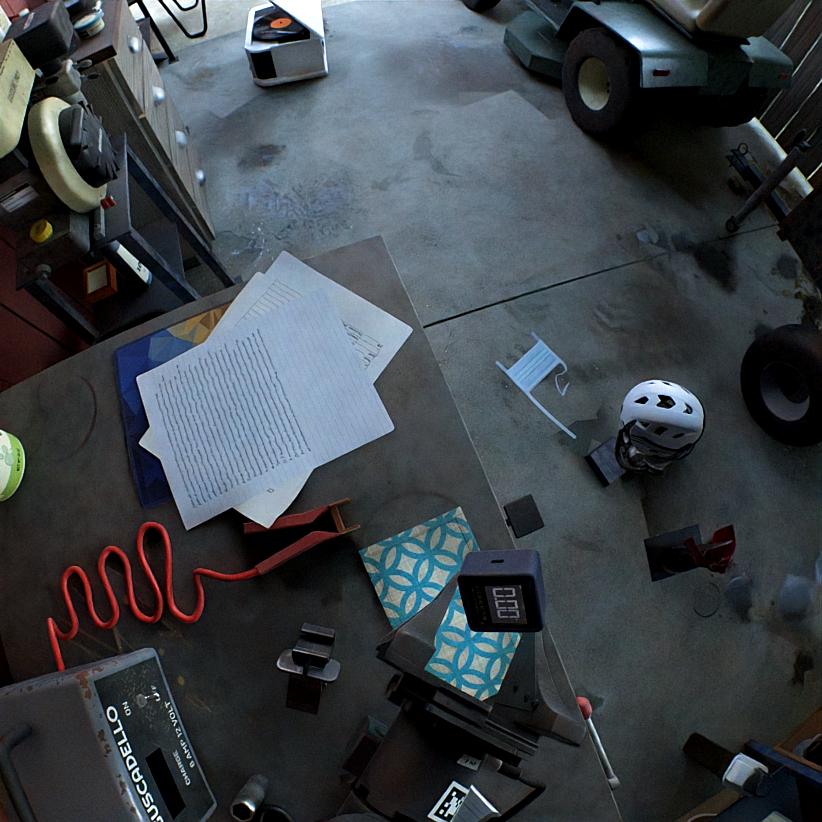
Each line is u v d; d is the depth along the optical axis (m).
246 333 0.552
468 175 1.618
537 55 1.678
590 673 1.170
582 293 1.488
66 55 0.677
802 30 1.273
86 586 0.462
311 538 0.474
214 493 0.500
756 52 1.250
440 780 0.192
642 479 1.323
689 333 1.461
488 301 1.470
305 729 0.437
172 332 0.554
